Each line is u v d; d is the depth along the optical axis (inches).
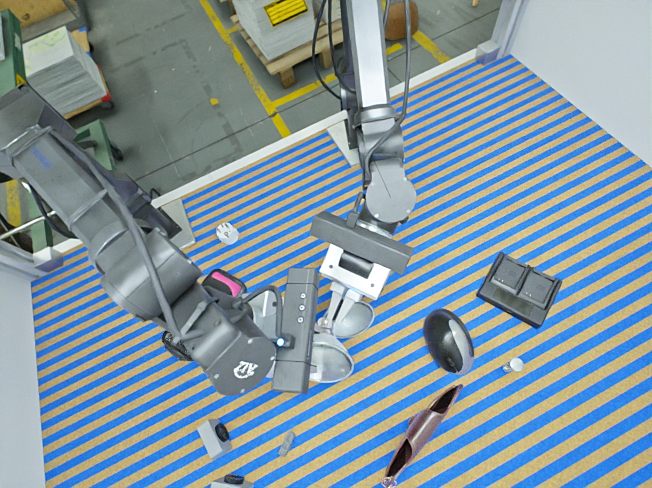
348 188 30.15
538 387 21.80
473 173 29.12
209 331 10.44
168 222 29.69
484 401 21.87
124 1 107.91
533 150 29.30
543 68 31.79
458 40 80.39
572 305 23.61
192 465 22.52
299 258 27.89
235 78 85.17
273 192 31.04
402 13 78.66
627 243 24.91
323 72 81.86
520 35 32.40
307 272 14.29
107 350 26.71
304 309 13.60
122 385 25.39
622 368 21.64
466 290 25.01
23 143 12.78
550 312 23.61
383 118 17.16
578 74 29.04
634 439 20.04
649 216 25.54
